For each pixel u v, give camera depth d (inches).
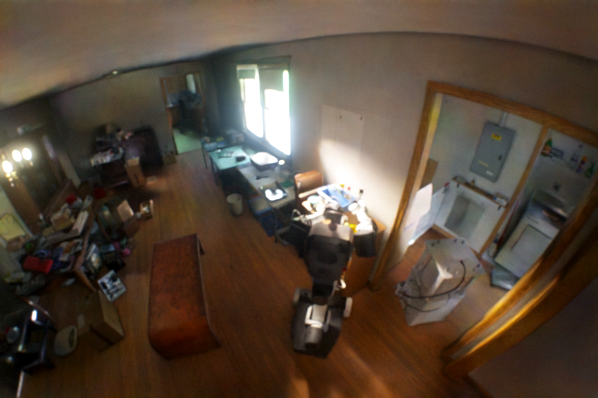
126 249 105.05
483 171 82.47
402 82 51.14
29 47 16.10
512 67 27.70
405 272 96.19
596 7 5.40
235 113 181.10
